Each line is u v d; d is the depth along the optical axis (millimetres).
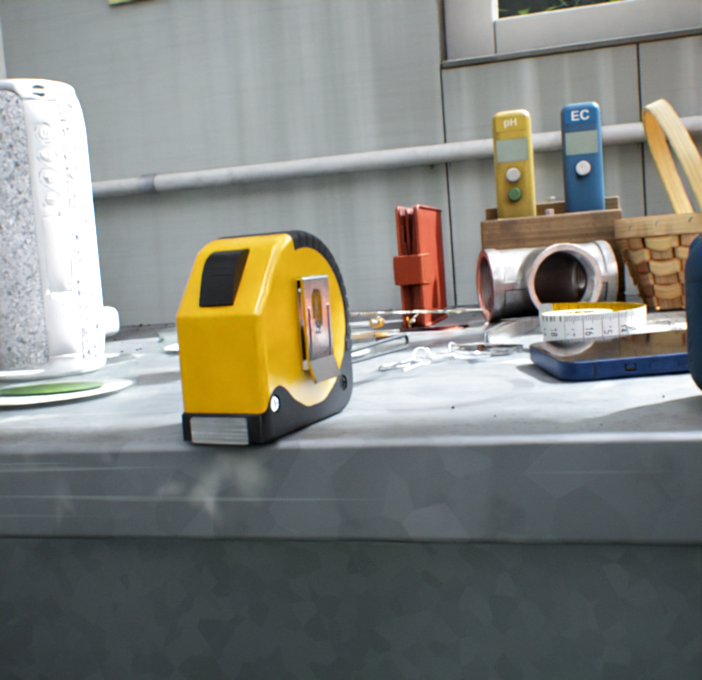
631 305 530
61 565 334
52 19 1046
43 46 1052
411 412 321
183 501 298
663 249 648
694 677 278
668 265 651
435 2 930
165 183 1001
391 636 302
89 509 307
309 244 309
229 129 1002
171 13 1006
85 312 534
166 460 298
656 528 259
